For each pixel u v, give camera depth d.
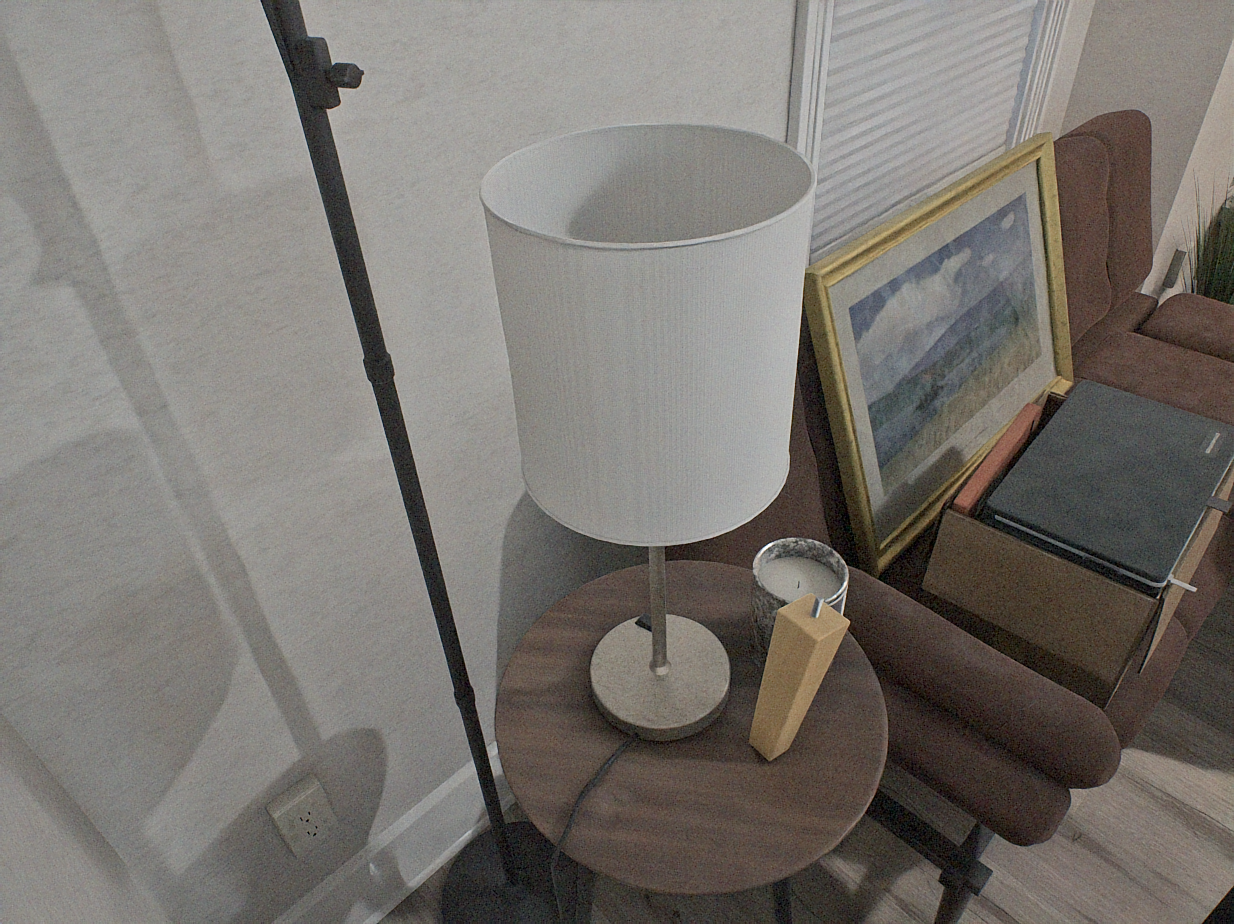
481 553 1.312
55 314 0.760
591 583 1.040
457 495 1.221
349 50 0.849
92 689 0.939
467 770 1.513
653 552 0.792
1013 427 1.313
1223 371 1.895
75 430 0.813
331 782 1.285
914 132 1.744
